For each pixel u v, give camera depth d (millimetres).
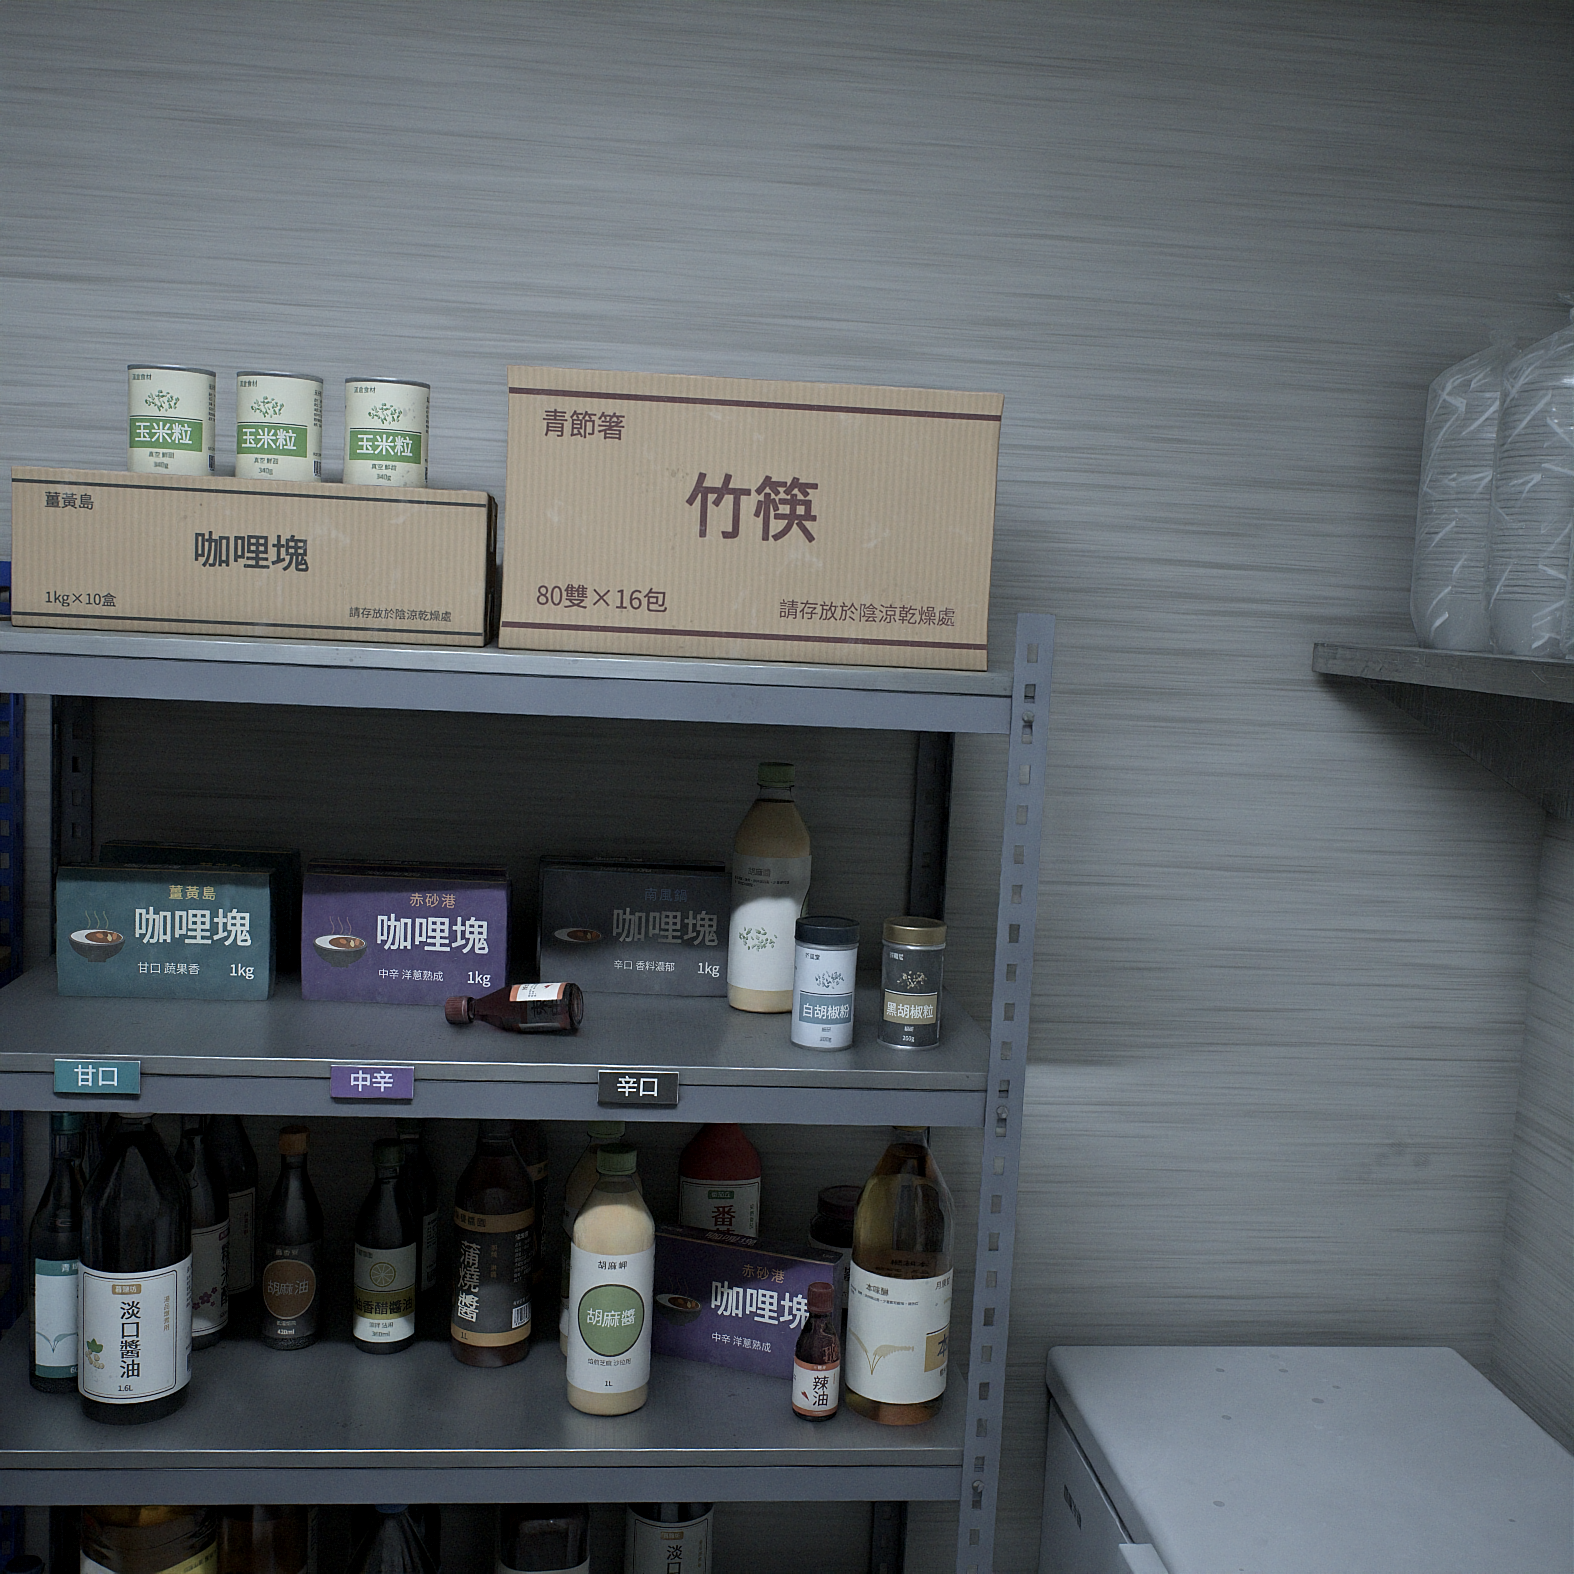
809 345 2041
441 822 2063
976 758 2119
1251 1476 1859
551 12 1969
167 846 1942
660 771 2082
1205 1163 2211
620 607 1694
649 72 1987
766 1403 1798
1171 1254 2221
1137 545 2109
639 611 1696
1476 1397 2077
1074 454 2088
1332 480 2124
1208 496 2111
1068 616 2110
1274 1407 2025
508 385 1662
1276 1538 1736
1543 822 2204
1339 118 2073
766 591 1701
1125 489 2099
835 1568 2224
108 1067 1587
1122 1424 1964
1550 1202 2158
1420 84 2078
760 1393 1820
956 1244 2190
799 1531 2213
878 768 2109
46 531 1639
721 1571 2209
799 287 2032
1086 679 2122
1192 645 2130
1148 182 2059
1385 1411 2028
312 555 1669
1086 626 2114
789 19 1996
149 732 2016
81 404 1966
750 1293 1858
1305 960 2193
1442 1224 2254
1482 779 2189
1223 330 2089
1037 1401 2226
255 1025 1720
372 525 1673
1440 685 1801
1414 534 2143
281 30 1942
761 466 1686
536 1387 1808
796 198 2020
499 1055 1656
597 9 1973
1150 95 2048
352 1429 1700
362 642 1688
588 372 1665
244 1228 1957
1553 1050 2164
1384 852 2187
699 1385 1831
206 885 1797
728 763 2089
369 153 1966
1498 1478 1881
